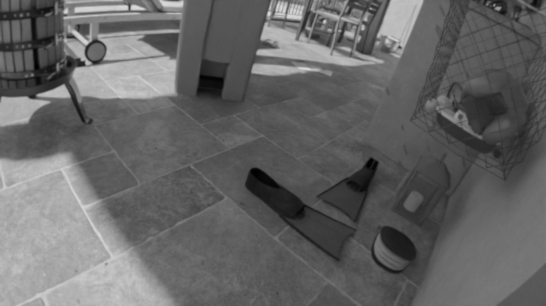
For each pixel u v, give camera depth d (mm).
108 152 959
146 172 931
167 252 704
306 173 1160
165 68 1723
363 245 896
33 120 975
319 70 2530
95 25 1454
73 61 1006
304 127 1498
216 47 1373
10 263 513
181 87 1450
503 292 325
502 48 941
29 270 523
